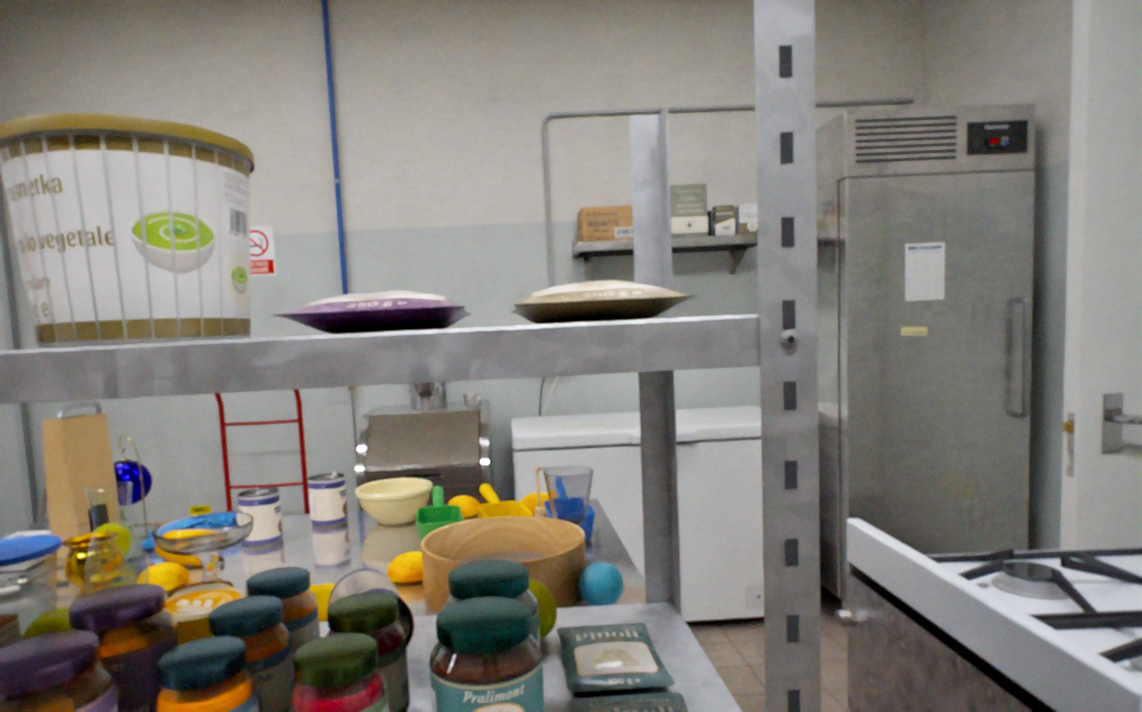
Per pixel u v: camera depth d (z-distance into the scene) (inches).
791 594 17.44
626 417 124.58
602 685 24.99
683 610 112.33
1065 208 100.58
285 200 131.24
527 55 130.10
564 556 36.95
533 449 109.83
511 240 133.15
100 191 17.95
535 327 16.74
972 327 103.53
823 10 130.90
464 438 113.09
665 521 33.27
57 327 18.61
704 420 115.59
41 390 16.54
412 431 114.15
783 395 16.97
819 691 17.70
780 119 16.36
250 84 129.14
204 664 19.66
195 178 19.16
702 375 136.62
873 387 103.93
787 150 16.42
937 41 127.37
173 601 29.93
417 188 131.75
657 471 33.03
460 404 126.84
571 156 132.03
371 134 130.59
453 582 23.70
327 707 19.09
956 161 101.44
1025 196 101.97
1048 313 104.71
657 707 22.80
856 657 39.97
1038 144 104.96
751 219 124.55
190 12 127.67
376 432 114.12
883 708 37.00
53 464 50.96
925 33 130.75
